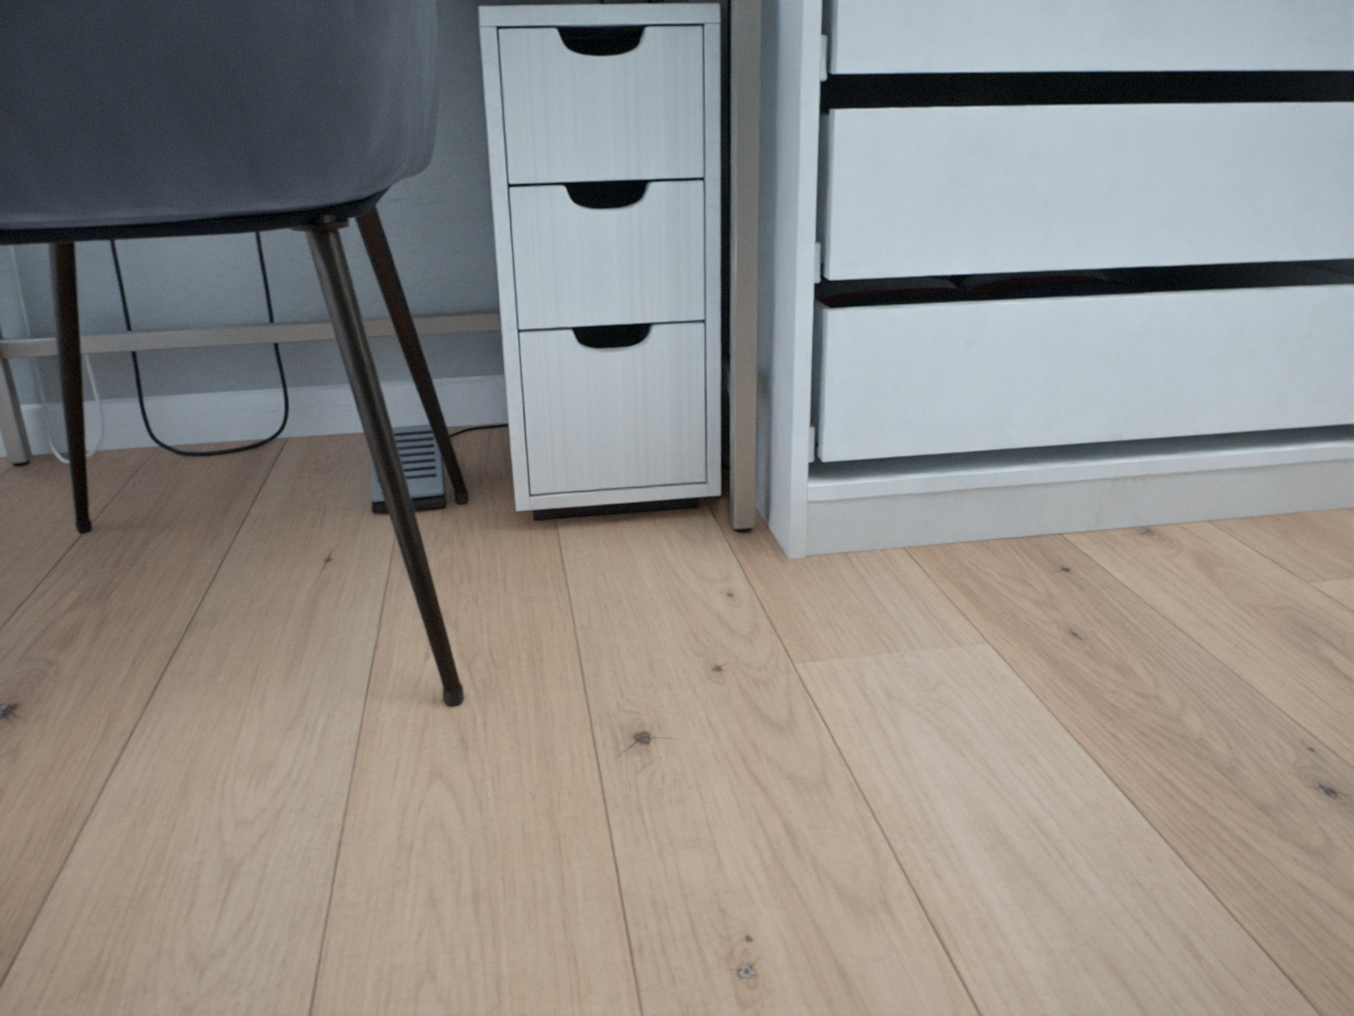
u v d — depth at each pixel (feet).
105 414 5.081
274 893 2.292
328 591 3.659
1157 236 3.624
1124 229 3.595
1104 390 3.808
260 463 4.908
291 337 4.924
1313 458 4.051
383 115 2.636
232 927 2.199
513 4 4.753
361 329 2.839
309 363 5.190
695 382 3.972
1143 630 3.299
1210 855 2.346
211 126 2.374
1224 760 2.669
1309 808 2.485
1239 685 2.993
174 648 3.304
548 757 2.743
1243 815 2.469
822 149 3.486
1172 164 3.538
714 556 3.869
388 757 2.753
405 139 2.797
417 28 2.712
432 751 2.775
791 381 3.620
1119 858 2.345
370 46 2.506
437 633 2.930
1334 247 3.748
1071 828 2.443
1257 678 3.025
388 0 2.517
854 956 2.101
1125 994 1.995
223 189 2.494
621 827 2.481
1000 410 3.770
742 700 2.977
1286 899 2.213
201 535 4.134
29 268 4.825
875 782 2.620
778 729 2.841
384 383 5.279
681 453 4.067
